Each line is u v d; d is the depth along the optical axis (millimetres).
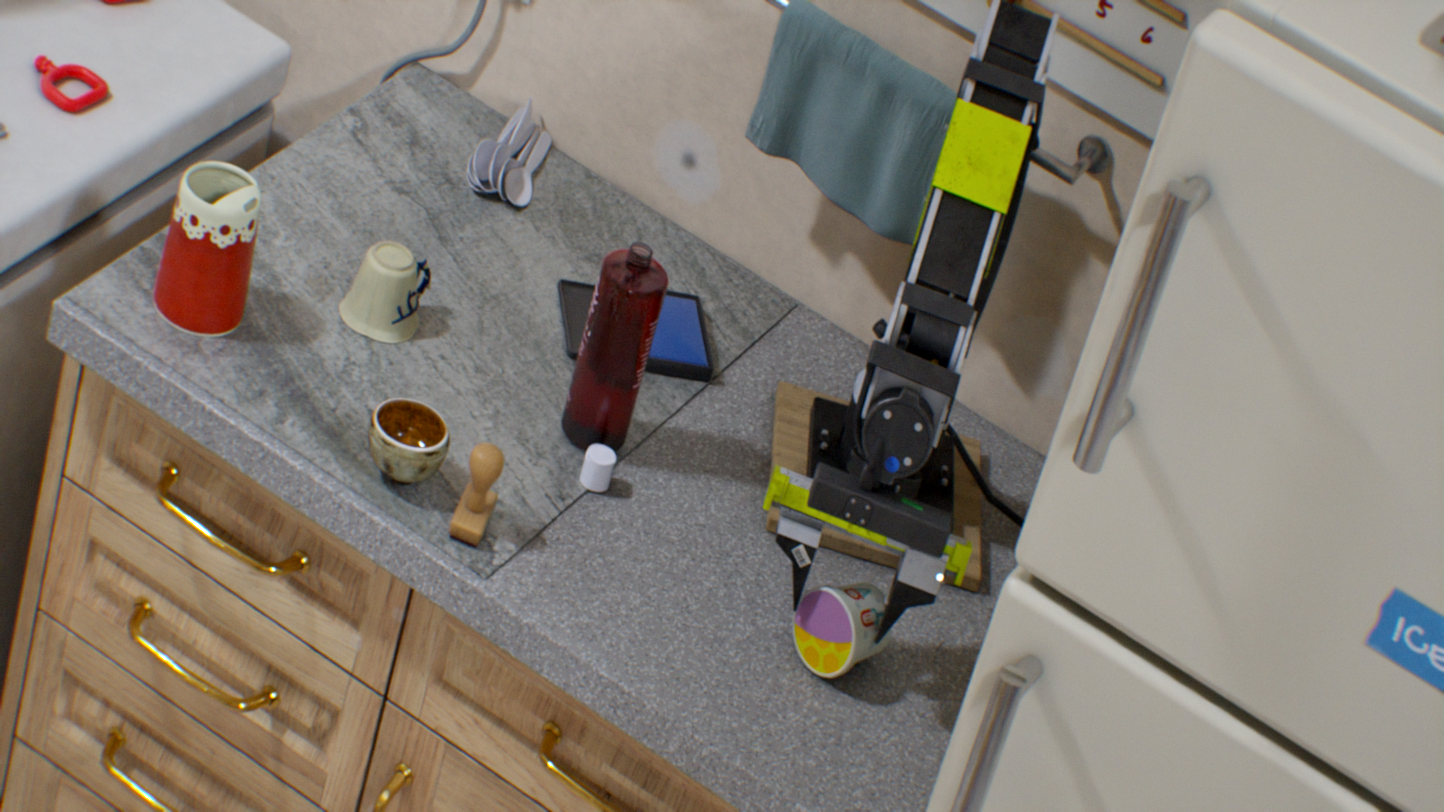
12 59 3786
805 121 3724
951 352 3324
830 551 3563
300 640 3564
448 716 3502
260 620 3579
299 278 3649
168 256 3520
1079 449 2734
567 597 3403
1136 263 2728
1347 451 2694
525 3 3917
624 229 3871
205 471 3559
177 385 3477
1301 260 2661
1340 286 2653
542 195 3875
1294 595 2755
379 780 3572
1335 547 2725
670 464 3596
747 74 3816
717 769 3311
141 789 3675
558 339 3694
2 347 3673
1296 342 2685
